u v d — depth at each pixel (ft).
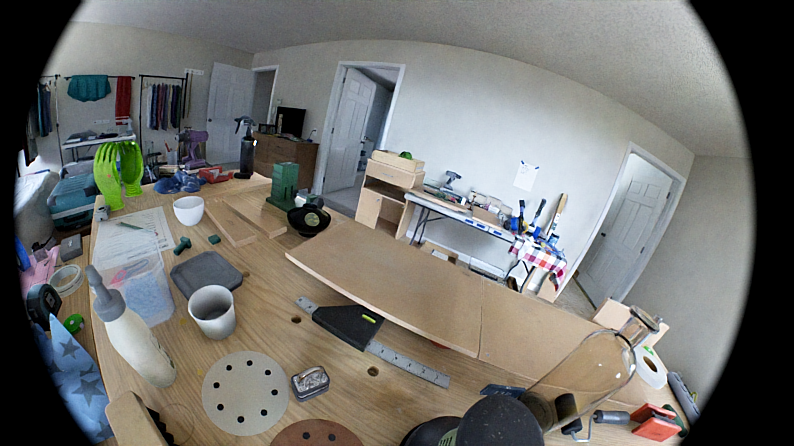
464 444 0.327
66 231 1.288
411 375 0.902
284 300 1.147
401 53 6.884
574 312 5.927
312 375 0.695
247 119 2.575
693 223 2.559
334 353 0.929
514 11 3.052
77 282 0.507
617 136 4.296
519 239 4.689
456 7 3.755
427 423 0.588
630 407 0.542
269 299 1.113
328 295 1.302
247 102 11.421
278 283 1.256
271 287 1.204
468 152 6.969
